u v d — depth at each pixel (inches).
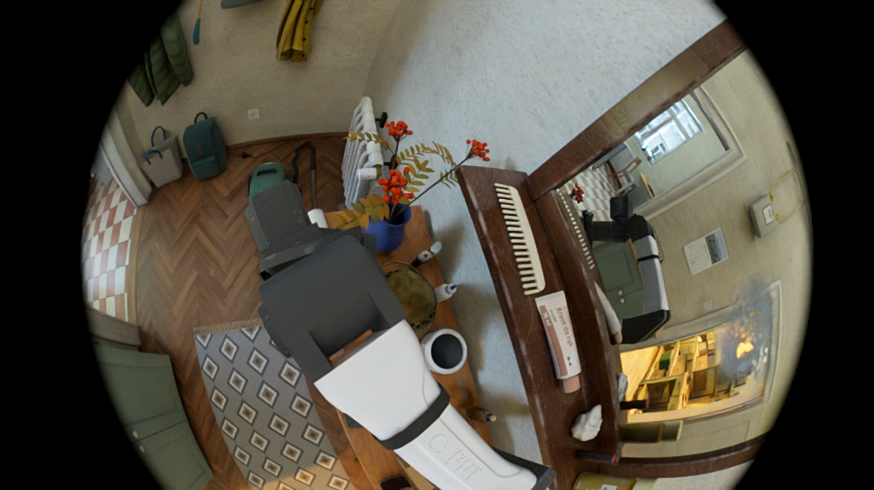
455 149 23.28
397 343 4.97
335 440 38.58
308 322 4.21
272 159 52.08
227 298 37.56
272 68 32.43
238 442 26.15
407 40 28.68
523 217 13.97
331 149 61.81
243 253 42.47
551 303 12.47
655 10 3.75
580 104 11.50
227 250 40.34
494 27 14.88
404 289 19.22
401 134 14.64
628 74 8.00
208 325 32.89
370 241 11.95
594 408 10.56
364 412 4.12
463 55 19.24
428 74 25.20
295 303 4.20
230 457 22.78
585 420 10.34
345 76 45.33
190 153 29.51
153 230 26.87
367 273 5.13
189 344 28.19
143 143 16.45
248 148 49.26
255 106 39.29
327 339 4.50
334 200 57.74
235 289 39.24
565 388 10.64
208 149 33.45
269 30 22.58
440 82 23.41
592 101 10.74
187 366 25.88
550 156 14.51
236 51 21.74
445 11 19.55
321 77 42.40
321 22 27.80
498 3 13.31
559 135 13.50
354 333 5.08
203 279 35.01
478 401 24.04
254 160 49.19
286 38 23.22
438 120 25.00
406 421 4.43
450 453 4.53
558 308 12.27
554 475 5.32
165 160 25.27
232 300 38.14
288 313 4.06
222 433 24.74
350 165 42.15
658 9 3.50
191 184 36.86
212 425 24.03
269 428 32.21
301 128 55.02
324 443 36.97
